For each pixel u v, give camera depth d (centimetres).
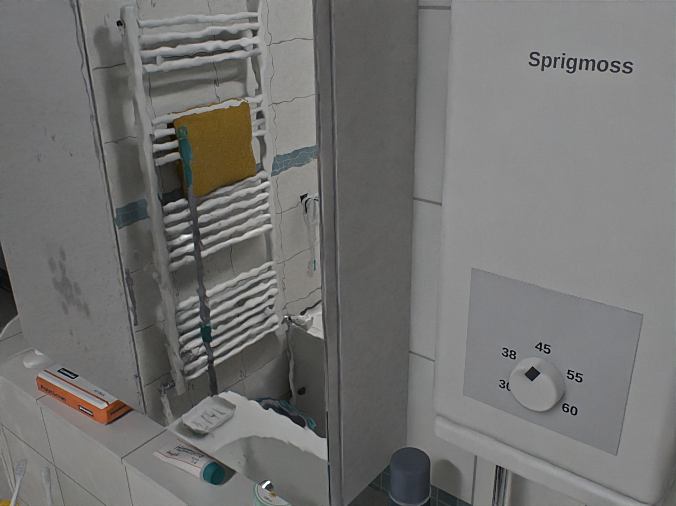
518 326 59.1
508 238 57.0
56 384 113.7
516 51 51.2
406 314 79.0
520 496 78.3
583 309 54.7
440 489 86.4
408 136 70.0
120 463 103.3
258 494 87.1
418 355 81.1
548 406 57.9
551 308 56.5
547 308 56.7
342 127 60.7
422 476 75.0
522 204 55.2
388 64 64.0
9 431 131.8
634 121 47.5
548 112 51.2
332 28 56.6
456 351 64.7
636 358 53.4
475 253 59.6
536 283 56.8
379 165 66.9
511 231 56.6
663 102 46.0
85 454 111.0
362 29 59.6
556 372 57.8
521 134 53.2
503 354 61.1
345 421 73.6
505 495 74.5
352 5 57.7
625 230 50.5
